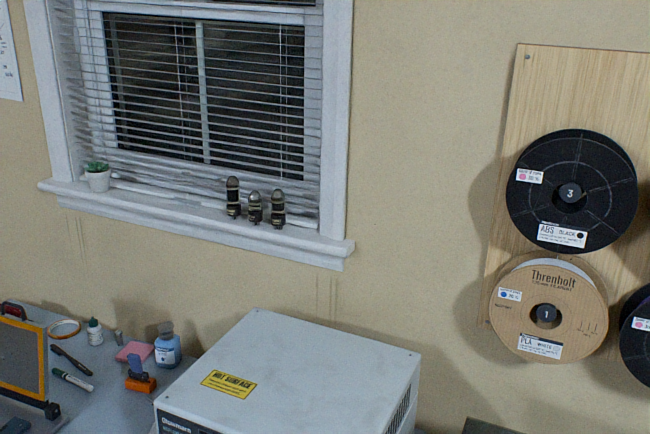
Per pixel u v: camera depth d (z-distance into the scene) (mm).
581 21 959
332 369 1172
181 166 1506
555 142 949
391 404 1085
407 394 1164
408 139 1149
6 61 1508
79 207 1577
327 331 1290
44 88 1471
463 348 1266
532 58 993
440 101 1098
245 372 1159
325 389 1118
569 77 981
